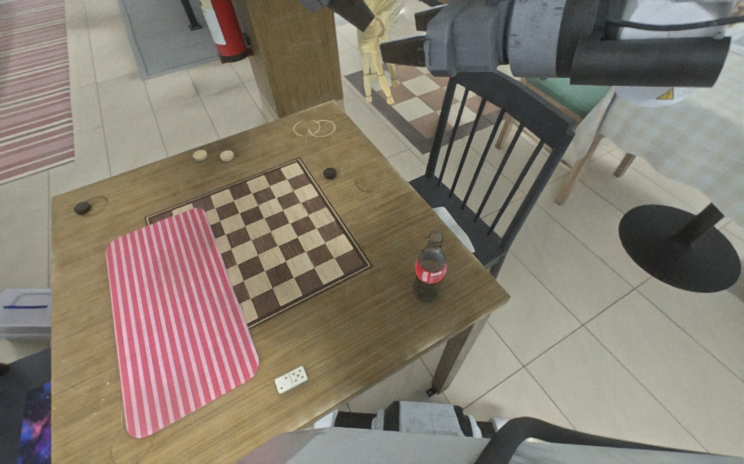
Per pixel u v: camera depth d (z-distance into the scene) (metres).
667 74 0.258
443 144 2.039
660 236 1.579
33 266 1.608
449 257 0.701
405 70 2.551
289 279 0.681
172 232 0.755
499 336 1.349
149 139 2.153
